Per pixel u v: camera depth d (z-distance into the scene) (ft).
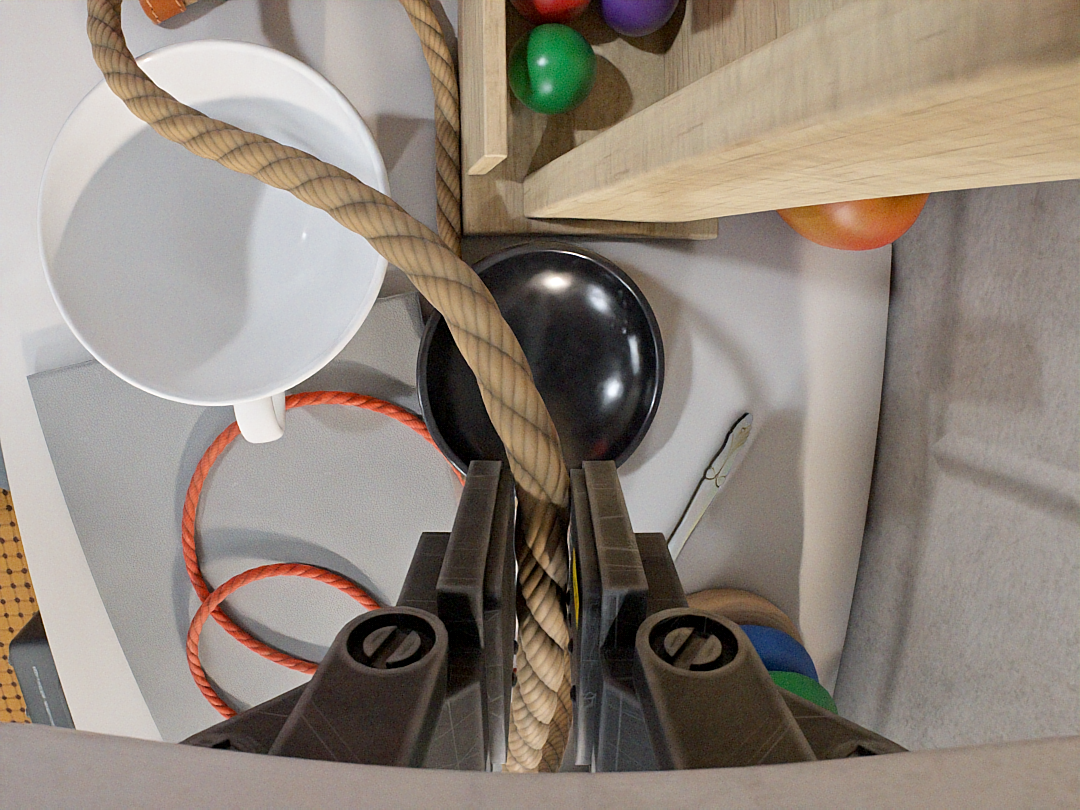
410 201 0.717
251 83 0.522
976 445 0.790
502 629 0.237
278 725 0.188
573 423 0.785
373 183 0.540
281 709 0.195
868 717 1.008
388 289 0.733
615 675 0.213
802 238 0.854
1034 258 0.677
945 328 0.831
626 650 0.226
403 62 0.678
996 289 0.738
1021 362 0.711
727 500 0.914
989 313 0.753
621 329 0.754
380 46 0.667
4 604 2.963
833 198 0.446
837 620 1.036
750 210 0.566
